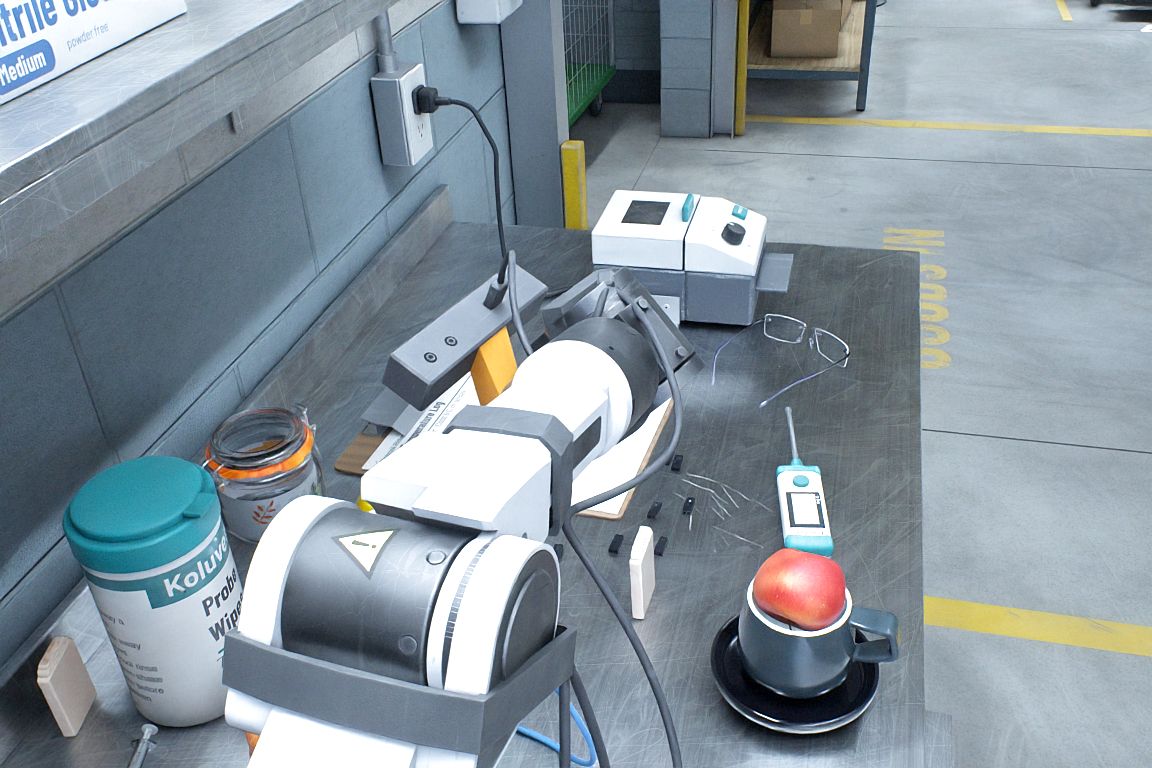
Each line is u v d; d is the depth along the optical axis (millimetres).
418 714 330
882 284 1420
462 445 413
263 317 1185
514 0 1668
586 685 877
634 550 902
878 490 1065
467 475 386
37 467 871
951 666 2029
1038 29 5464
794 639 795
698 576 977
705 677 878
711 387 1235
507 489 377
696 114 4376
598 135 4514
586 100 4318
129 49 578
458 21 1633
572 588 972
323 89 1265
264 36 611
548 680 372
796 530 992
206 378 1090
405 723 332
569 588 972
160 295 1004
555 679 378
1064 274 3290
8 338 827
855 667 867
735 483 1086
